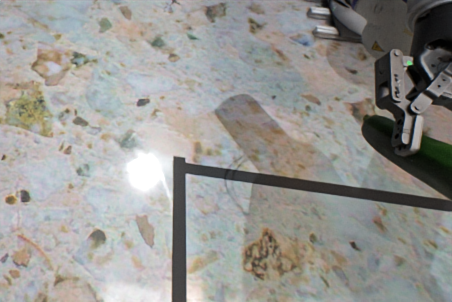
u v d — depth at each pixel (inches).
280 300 23.05
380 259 24.52
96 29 36.54
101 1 38.94
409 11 16.76
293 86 32.78
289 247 24.88
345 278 23.82
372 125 16.53
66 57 34.37
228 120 30.63
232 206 26.45
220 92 32.28
